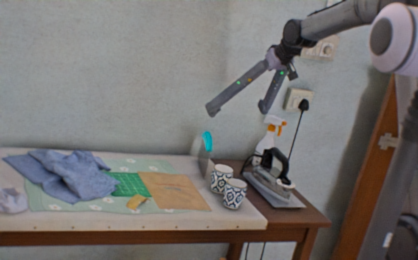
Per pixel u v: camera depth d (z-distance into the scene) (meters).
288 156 2.904
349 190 3.124
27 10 2.231
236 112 2.711
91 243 2.100
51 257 2.639
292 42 2.029
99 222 2.040
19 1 2.210
